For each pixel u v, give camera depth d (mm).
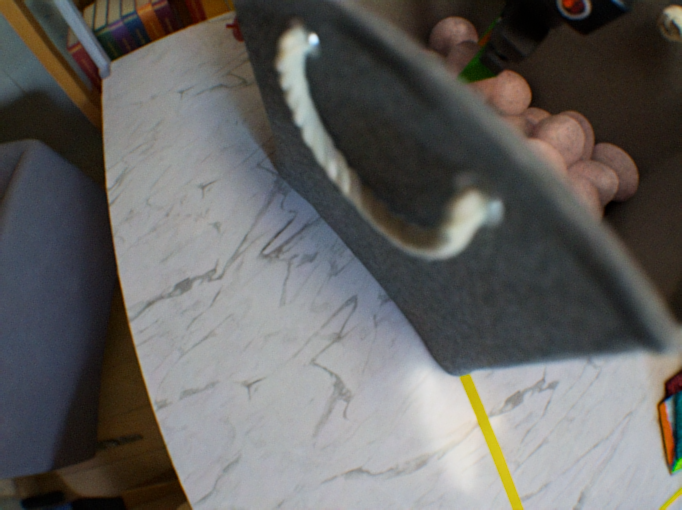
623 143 377
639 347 119
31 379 576
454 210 159
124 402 1110
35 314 602
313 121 237
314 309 433
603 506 359
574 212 114
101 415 1092
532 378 411
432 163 174
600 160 382
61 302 687
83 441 734
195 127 501
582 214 113
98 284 834
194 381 408
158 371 409
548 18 250
